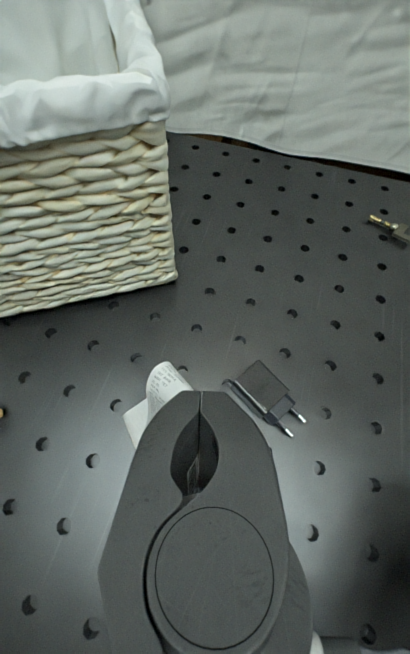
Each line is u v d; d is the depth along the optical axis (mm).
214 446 143
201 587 85
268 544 96
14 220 214
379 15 318
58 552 232
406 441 278
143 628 77
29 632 211
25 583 223
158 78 159
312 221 407
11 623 213
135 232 257
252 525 101
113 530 98
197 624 78
